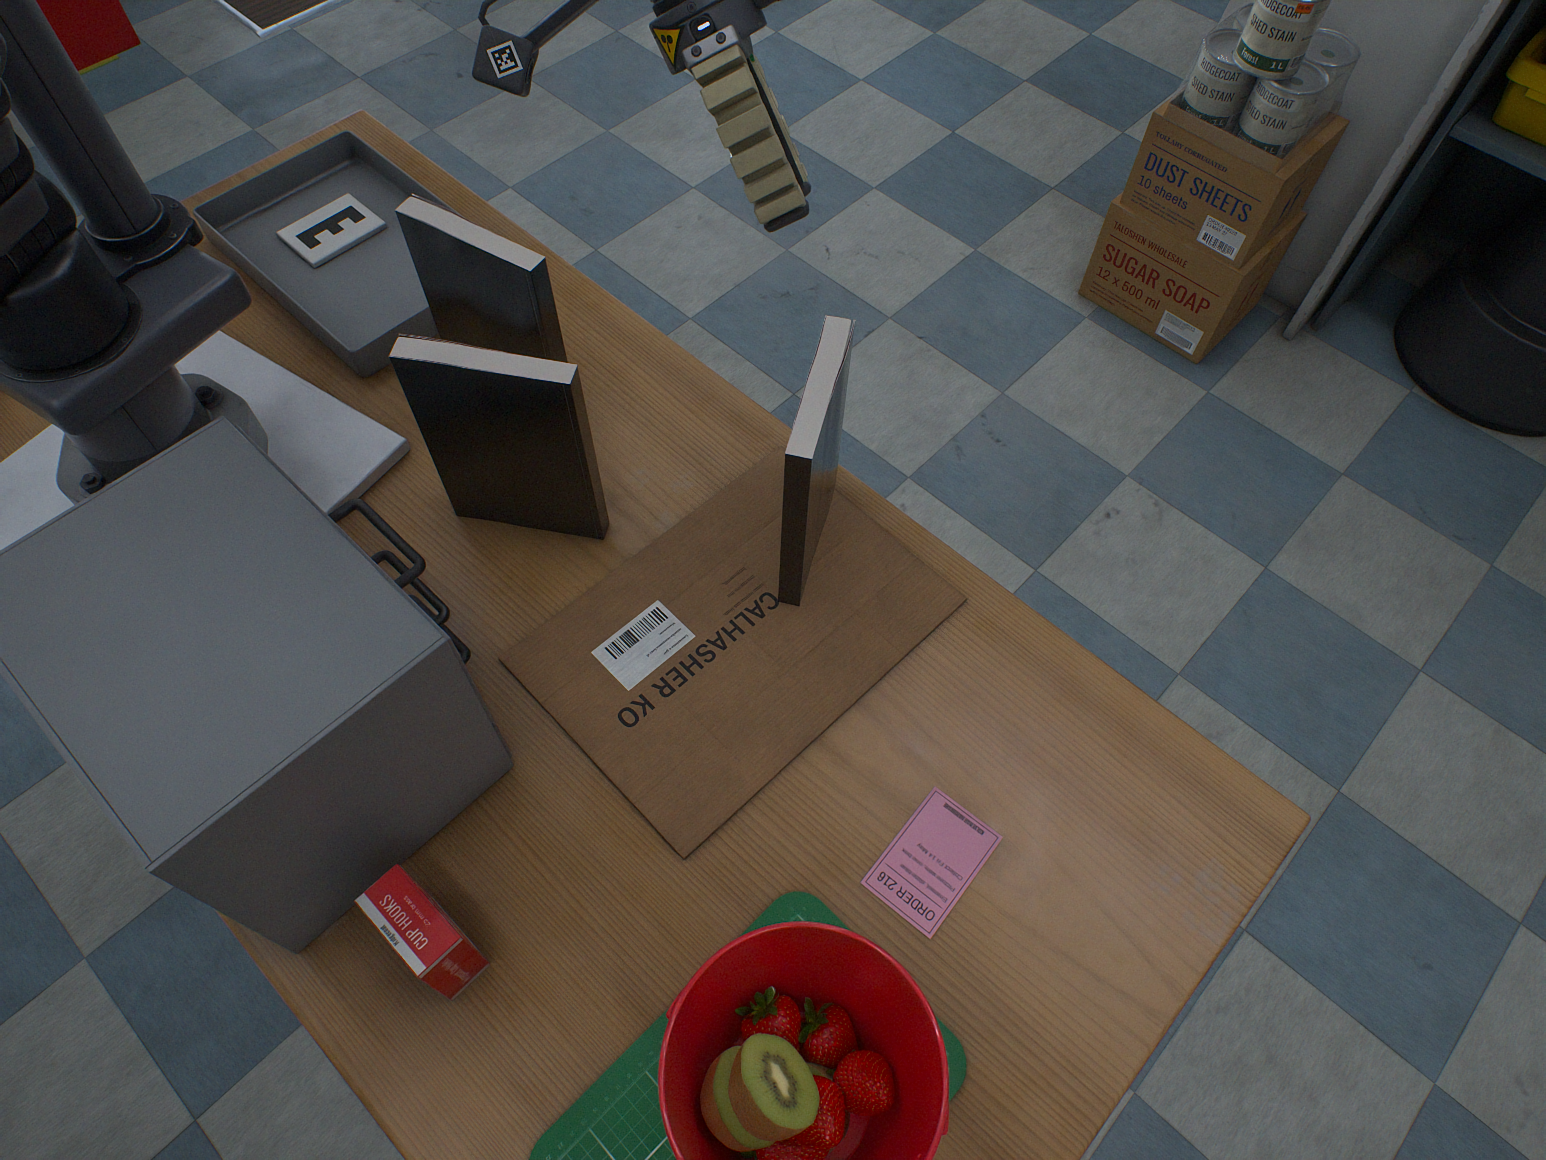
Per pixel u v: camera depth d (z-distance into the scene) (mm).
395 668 626
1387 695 1743
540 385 769
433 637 638
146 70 2580
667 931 760
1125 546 1891
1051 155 2487
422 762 707
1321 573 1870
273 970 739
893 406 2056
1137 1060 722
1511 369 1959
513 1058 713
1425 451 2027
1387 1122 1402
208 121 2479
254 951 746
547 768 824
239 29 2682
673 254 2273
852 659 878
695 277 2236
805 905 770
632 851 791
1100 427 2040
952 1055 718
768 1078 603
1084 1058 721
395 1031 720
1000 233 2335
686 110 2546
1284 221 1977
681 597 906
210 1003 1446
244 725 605
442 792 756
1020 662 885
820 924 623
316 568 663
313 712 610
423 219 853
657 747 832
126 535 672
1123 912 775
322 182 1186
